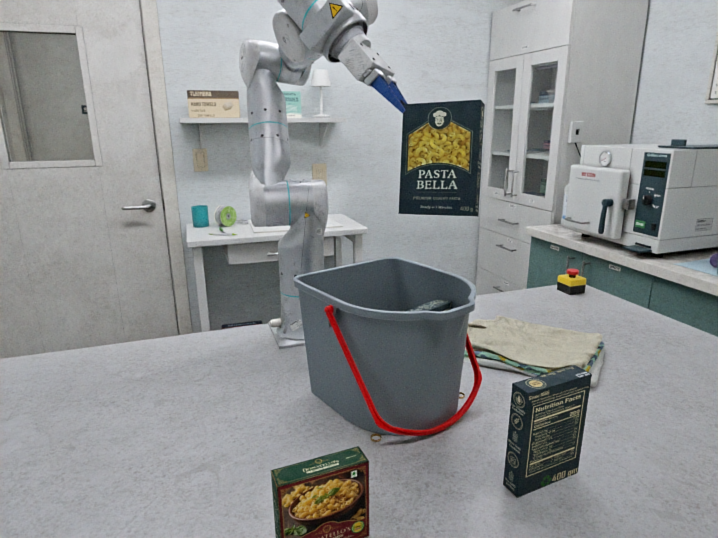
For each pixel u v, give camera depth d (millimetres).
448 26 2763
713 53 2104
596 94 2407
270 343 1359
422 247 3084
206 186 2563
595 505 776
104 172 2390
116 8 2229
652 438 941
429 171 852
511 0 2846
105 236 2468
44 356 1285
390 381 913
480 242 3165
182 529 733
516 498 792
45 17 2151
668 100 2344
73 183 2359
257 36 2453
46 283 2434
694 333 1411
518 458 778
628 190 1931
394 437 949
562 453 815
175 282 2625
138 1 2250
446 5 2728
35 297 2435
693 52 2204
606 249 2002
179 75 2385
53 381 1159
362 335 903
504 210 2886
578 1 2241
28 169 2282
